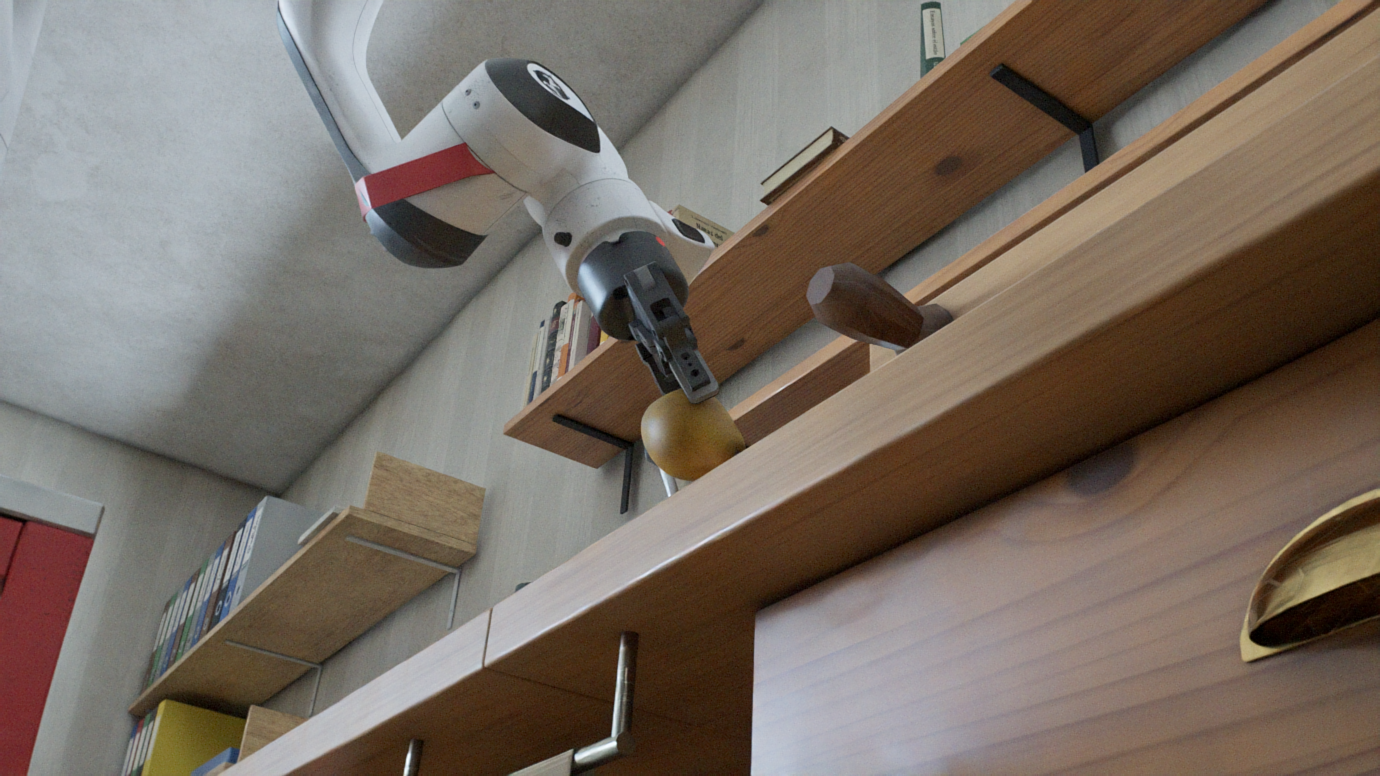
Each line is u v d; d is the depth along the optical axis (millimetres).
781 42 2333
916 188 1598
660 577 592
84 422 4074
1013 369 432
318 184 3009
